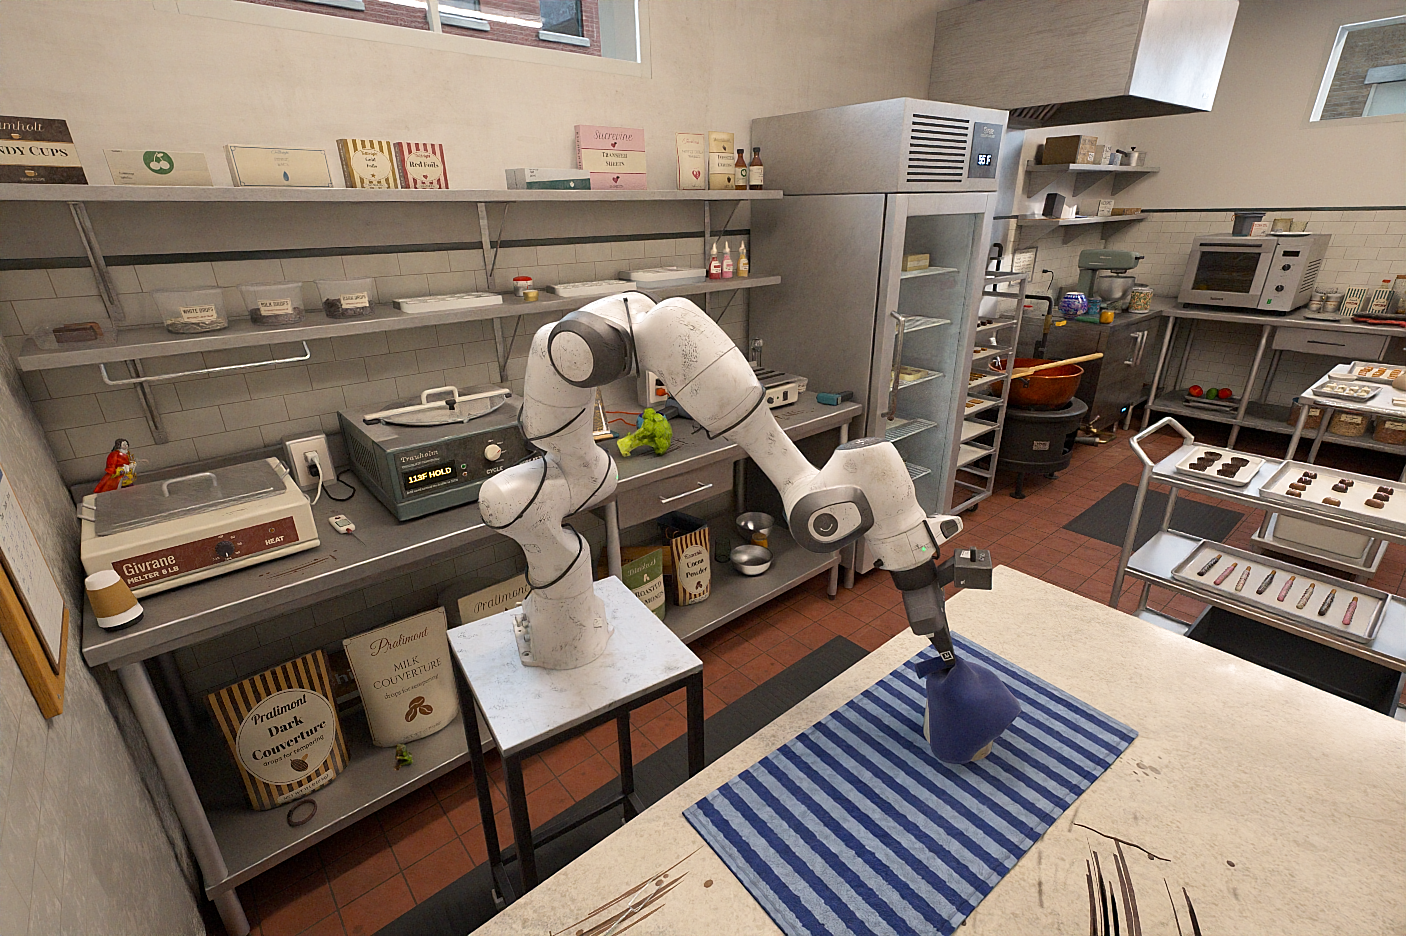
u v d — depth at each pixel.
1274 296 4.207
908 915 0.733
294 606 1.442
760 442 0.974
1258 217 4.335
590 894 0.764
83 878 0.851
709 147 2.420
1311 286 4.401
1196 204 4.857
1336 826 0.840
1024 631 1.213
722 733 2.183
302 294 1.859
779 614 2.816
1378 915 0.740
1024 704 1.033
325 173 1.647
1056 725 0.992
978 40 3.141
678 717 2.261
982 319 3.397
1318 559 2.835
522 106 2.103
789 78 2.772
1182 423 5.107
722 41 2.512
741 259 2.624
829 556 2.831
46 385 1.582
